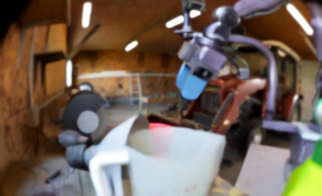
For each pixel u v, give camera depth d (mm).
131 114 5701
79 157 273
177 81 386
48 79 1248
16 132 514
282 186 422
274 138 3526
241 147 2448
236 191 334
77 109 661
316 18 256
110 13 2712
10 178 276
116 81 7334
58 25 1460
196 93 351
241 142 2429
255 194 405
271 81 473
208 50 287
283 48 2599
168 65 8604
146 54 7851
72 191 303
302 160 382
